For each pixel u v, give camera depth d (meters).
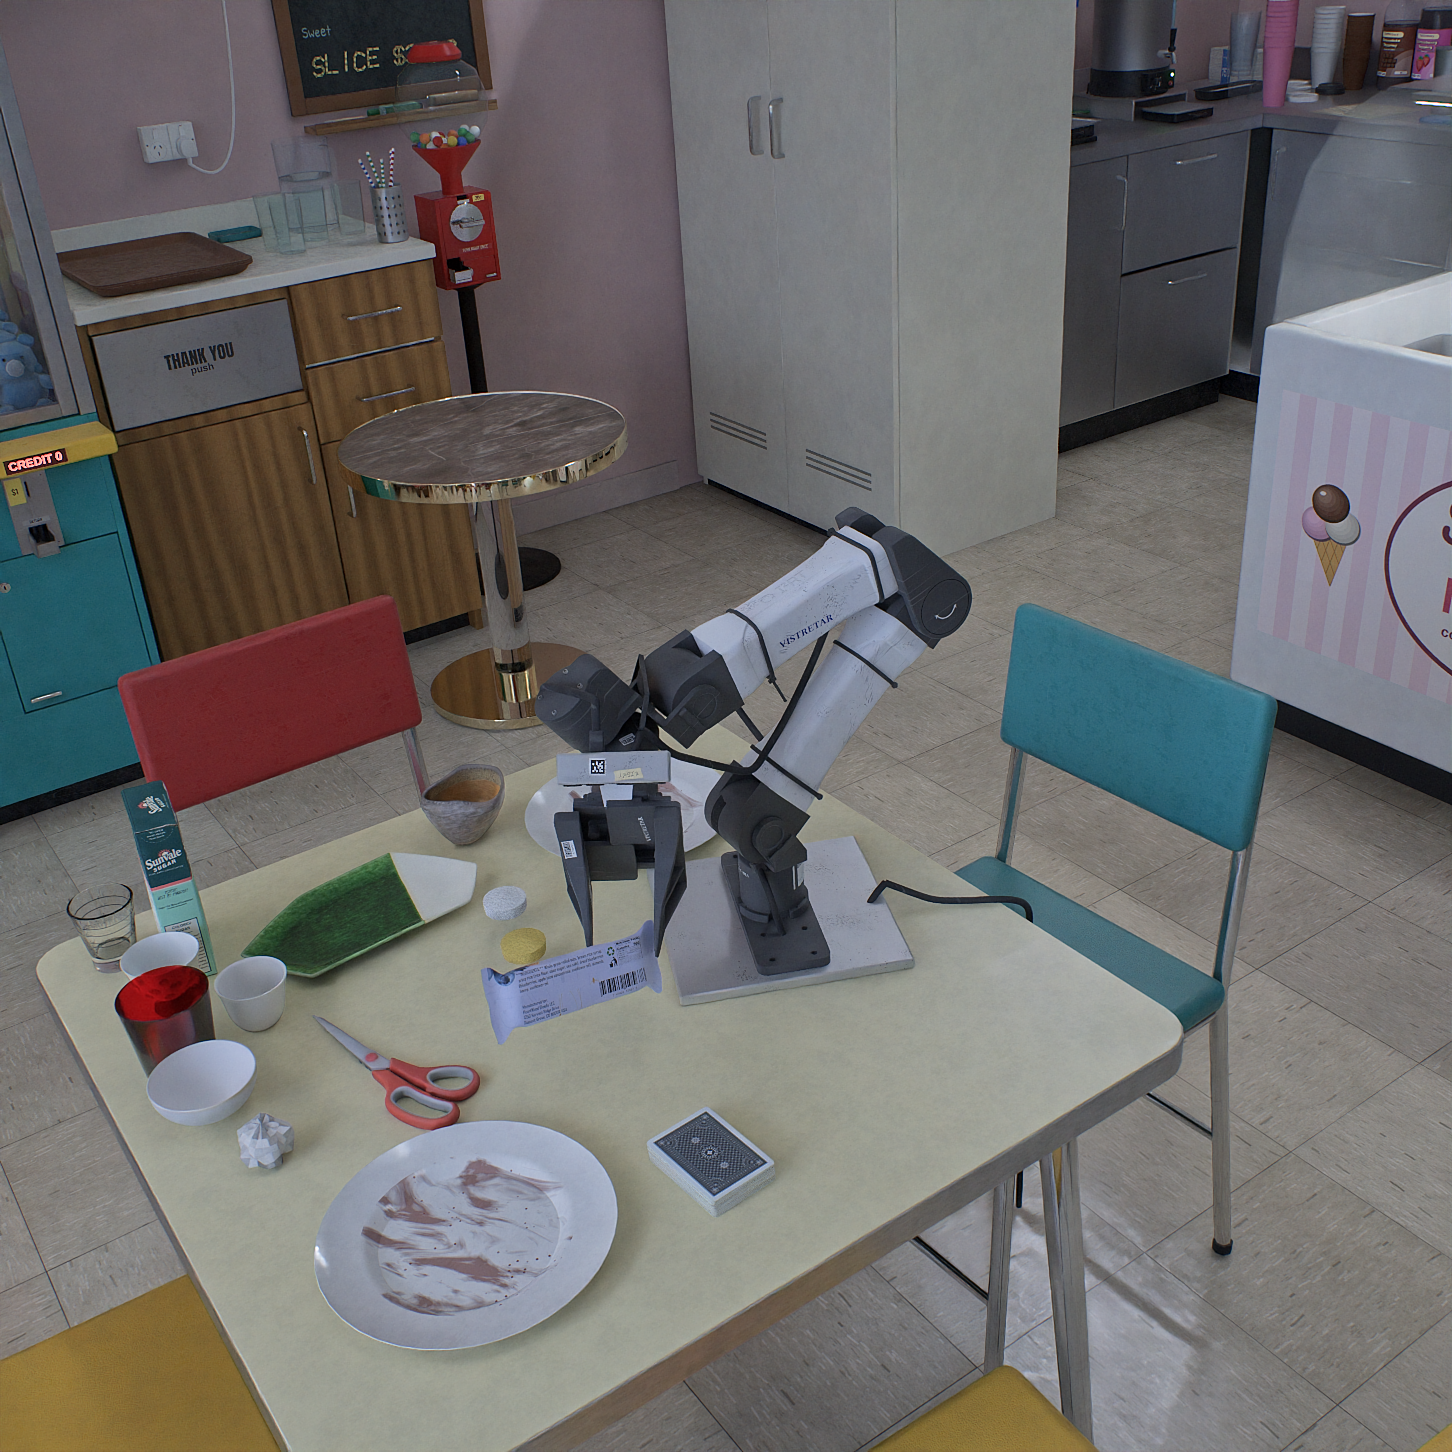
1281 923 2.733
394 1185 1.259
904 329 3.870
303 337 3.445
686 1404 1.952
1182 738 1.808
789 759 1.464
